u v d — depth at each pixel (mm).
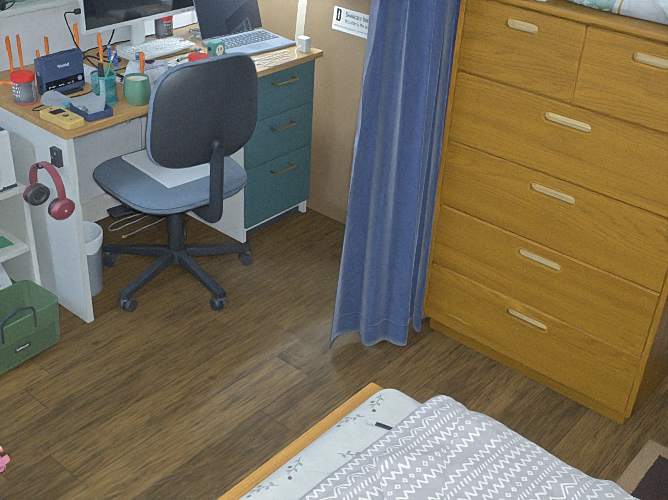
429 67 2448
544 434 2641
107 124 2706
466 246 2788
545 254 2598
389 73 2436
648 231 2348
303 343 2970
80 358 2837
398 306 2872
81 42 3252
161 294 3179
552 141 2440
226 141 2813
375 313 2871
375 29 2277
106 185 2951
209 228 3615
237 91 2741
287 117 3415
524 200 2575
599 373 2629
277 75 3275
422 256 2892
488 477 1658
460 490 1631
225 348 2923
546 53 2351
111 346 2900
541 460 1717
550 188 2500
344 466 1665
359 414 1857
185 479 2406
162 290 3202
